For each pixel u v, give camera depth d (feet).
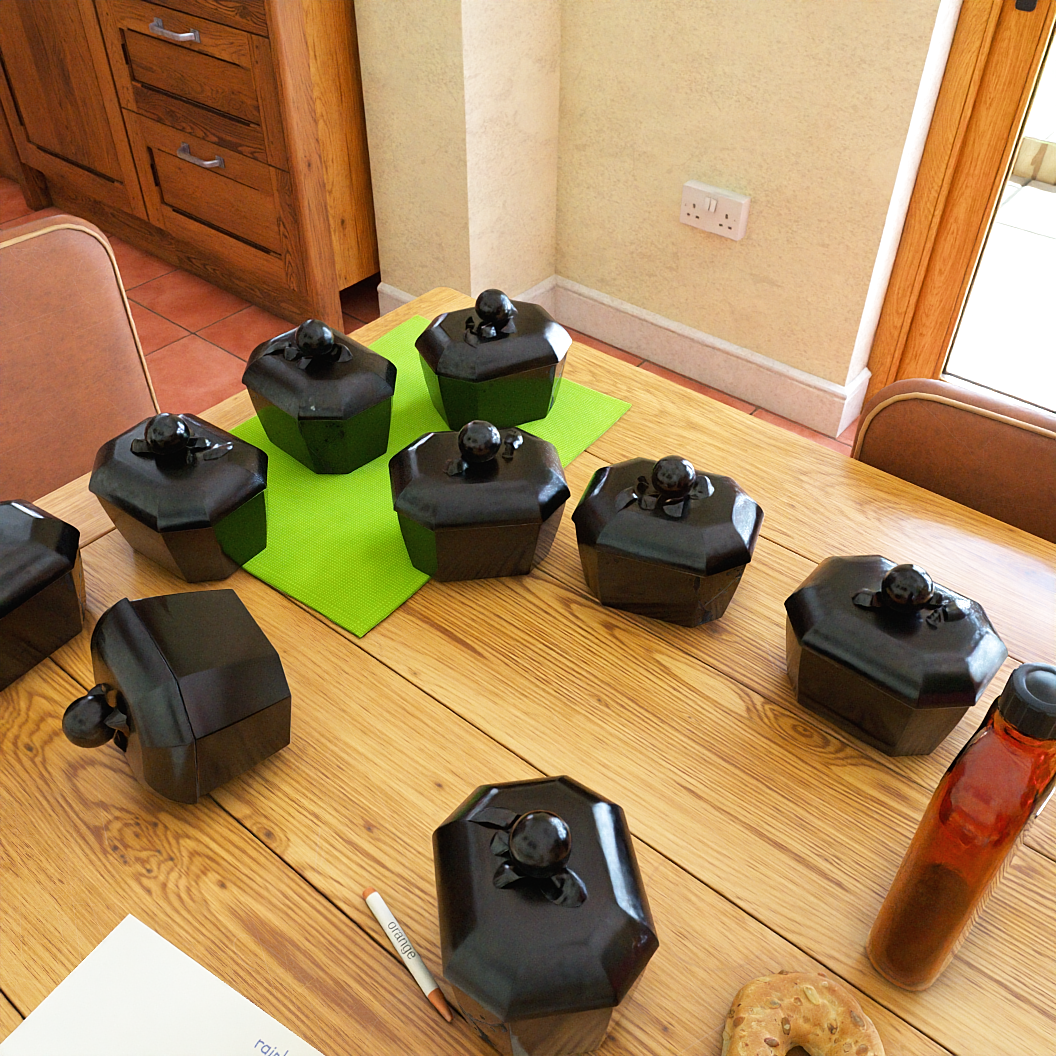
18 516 2.353
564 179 7.807
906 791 2.176
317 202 7.365
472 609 2.563
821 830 2.101
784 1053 1.726
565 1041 1.670
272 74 6.744
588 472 2.992
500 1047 1.703
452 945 1.615
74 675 2.382
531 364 2.978
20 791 2.142
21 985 1.836
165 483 2.445
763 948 1.910
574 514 2.481
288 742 2.157
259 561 2.668
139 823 2.089
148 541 2.548
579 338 8.375
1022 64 5.795
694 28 6.509
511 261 7.843
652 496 2.408
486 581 2.640
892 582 2.119
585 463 3.024
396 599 2.570
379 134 7.368
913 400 2.964
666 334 7.889
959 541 2.787
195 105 7.479
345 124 7.376
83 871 2.007
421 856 2.043
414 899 1.973
